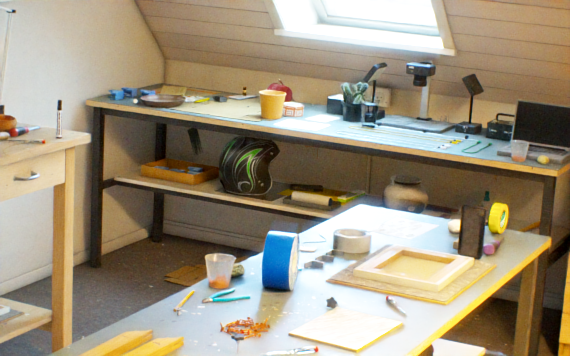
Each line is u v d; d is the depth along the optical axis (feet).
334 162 20.680
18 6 18.062
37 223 19.221
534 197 19.274
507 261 12.287
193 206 22.014
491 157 17.002
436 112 19.757
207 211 21.905
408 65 18.692
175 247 21.565
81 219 20.245
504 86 18.900
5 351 16.497
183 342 9.714
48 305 18.348
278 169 21.157
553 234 18.239
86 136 15.356
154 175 20.264
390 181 20.296
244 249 21.676
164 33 21.139
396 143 17.562
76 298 18.724
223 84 21.356
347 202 19.417
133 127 21.208
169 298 10.699
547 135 17.458
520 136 17.620
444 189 19.908
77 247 20.255
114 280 19.652
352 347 9.729
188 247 21.608
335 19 20.580
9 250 18.697
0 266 18.557
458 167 17.217
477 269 11.876
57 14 18.907
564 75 18.161
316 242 12.591
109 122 20.557
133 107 19.235
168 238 22.067
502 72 18.662
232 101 20.020
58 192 15.410
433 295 11.057
